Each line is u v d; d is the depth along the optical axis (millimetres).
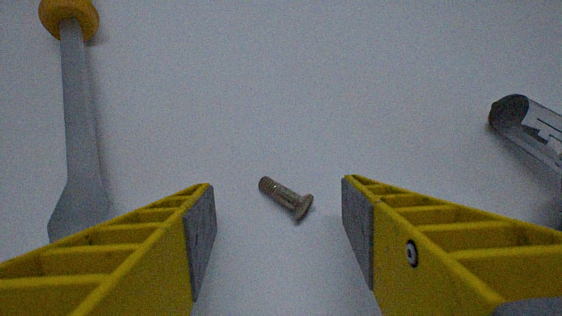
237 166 132
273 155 136
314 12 214
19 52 176
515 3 231
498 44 196
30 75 164
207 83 165
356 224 88
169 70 170
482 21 213
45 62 172
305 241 112
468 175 132
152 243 56
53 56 175
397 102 160
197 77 167
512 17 218
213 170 130
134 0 217
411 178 131
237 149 138
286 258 108
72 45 153
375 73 174
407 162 136
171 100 156
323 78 170
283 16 210
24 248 108
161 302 58
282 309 98
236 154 136
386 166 134
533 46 196
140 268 51
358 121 150
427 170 133
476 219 63
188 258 76
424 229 57
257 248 110
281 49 186
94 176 107
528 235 55
